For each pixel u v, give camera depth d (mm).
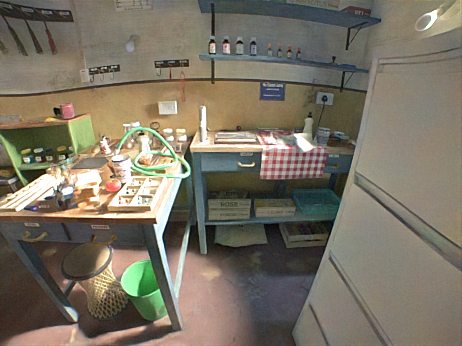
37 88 1291
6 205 667
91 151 1199
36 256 804
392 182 434
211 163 1238
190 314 1157
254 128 1588
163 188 842
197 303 1226
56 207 688
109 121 1477
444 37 289
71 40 1171
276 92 1463
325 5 1039
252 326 1102
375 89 453
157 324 1083
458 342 292
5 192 1680
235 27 1239
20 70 1225
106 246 1075
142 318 1106
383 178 462
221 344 1006
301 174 1288
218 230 1740
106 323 1047
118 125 1499
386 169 450
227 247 1674
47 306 1081
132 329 1038
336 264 694
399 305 401
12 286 1175
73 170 999
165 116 1500
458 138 281
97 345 930
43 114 1386
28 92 1296
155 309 1042
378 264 479
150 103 1445
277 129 1527
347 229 614
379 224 480
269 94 1468
